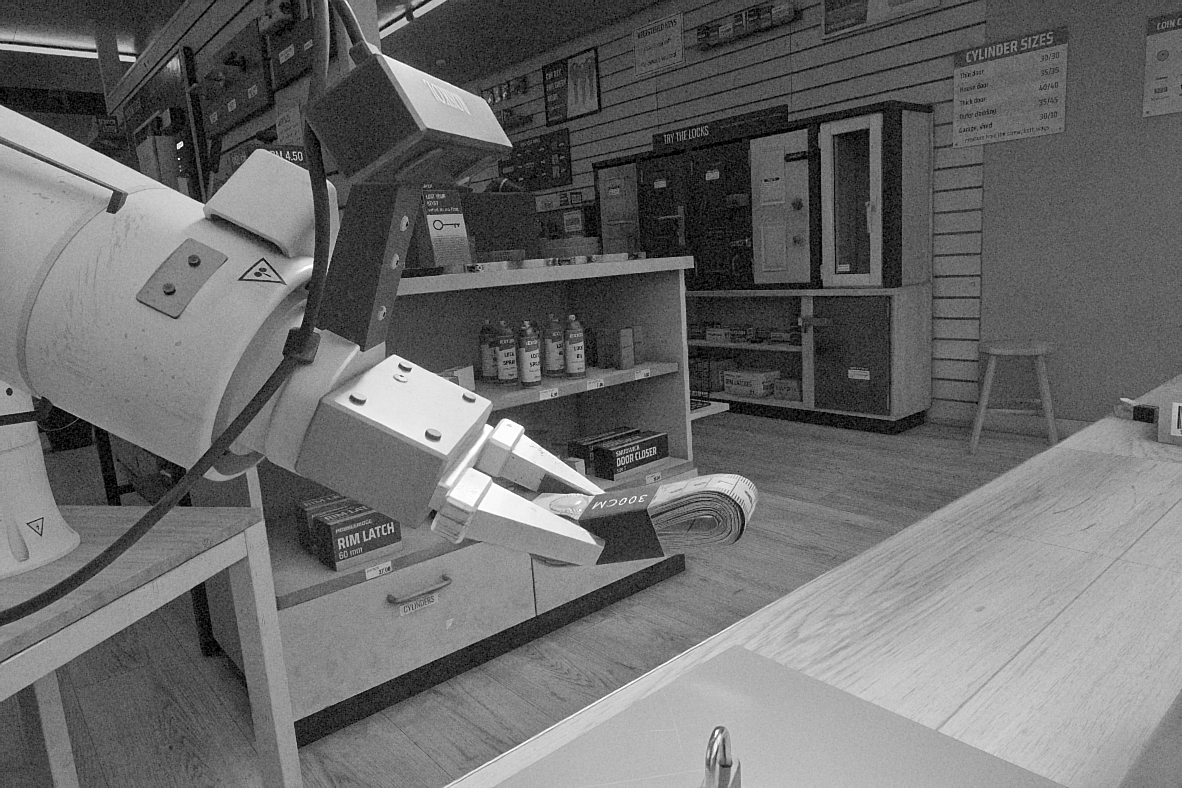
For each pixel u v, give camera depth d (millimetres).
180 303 265
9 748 1610
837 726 465
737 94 4367
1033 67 3212
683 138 4221
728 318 4668
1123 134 3017
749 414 4262
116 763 1534
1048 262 3295
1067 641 544
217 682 1817
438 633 1670
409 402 302
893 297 3473
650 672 541
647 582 2163
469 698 1676
